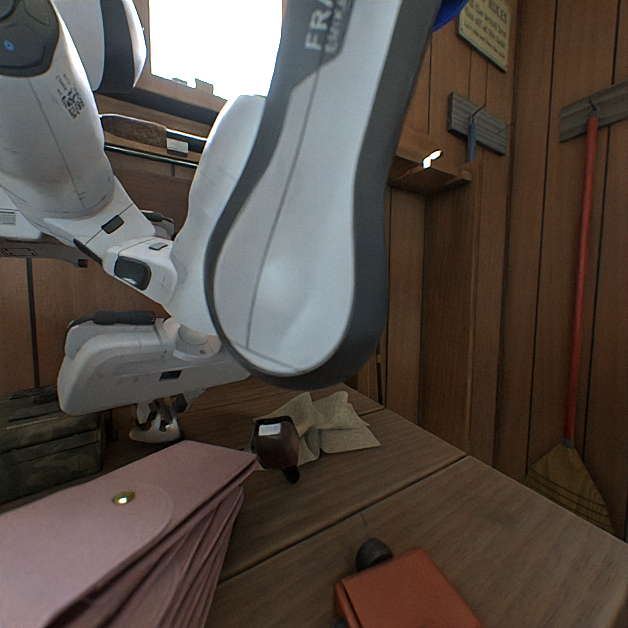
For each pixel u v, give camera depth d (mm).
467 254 707
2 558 98
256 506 227
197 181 200
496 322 1058
